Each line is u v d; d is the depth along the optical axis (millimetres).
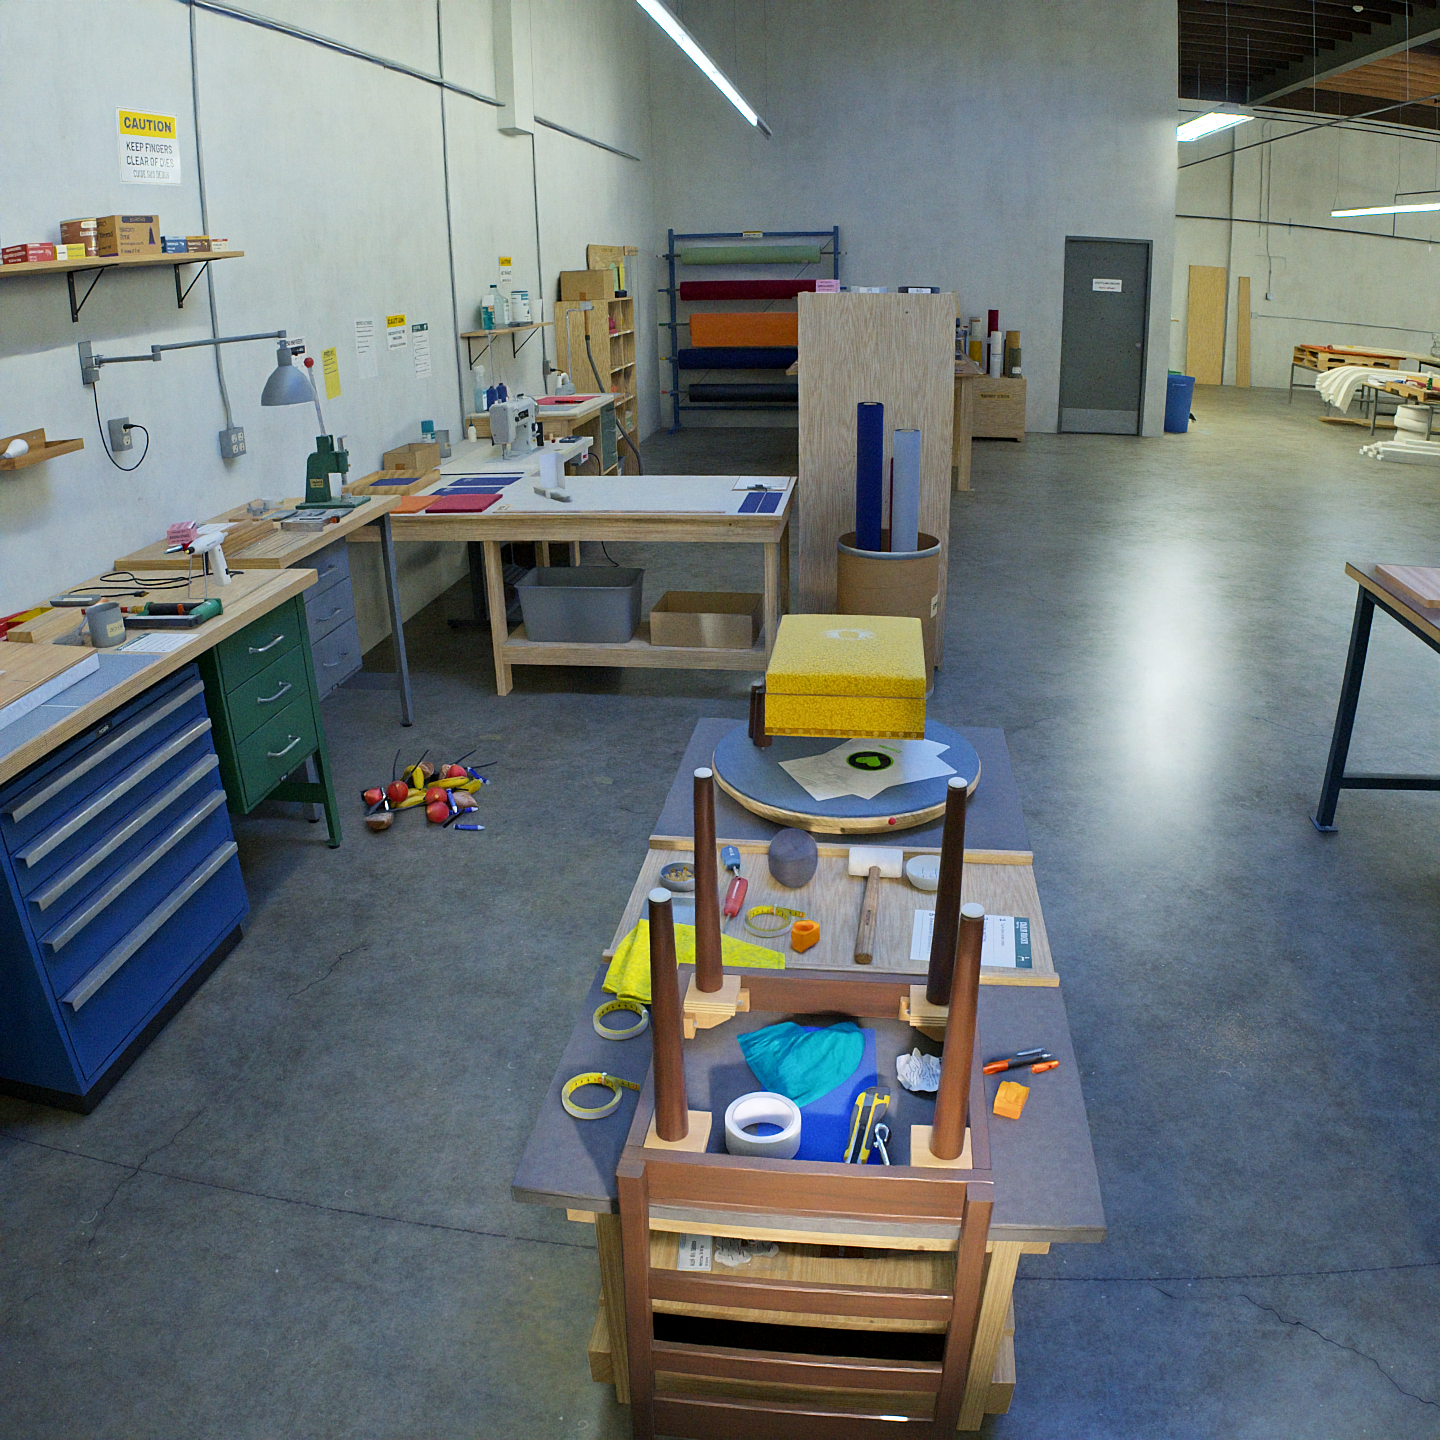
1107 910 2974
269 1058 2458
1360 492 8642
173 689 2545
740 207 11007
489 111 6288
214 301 3693
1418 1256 1756
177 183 3401
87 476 3125
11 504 2800
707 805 1542
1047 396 11285
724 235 11004
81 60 2807
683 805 2405
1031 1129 1458
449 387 6022
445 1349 1732
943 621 4676
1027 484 8684
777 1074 1582
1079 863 3217
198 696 2649
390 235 5122
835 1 10067
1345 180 15568
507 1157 2180
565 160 7927
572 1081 1564
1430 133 14828
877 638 2360
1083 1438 1522
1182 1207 1966
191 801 2629
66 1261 1842
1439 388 10430
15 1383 1558
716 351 11210
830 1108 1515
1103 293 10822
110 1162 2107
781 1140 1399
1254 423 12581
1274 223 15877
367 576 5145
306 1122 2262
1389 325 16313
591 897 3125
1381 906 2895
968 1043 1246
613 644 4499
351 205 4692
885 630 2414
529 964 2823
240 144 3752
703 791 1533
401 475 5064
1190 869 3153
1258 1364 1603
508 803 3681
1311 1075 2280
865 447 4170
